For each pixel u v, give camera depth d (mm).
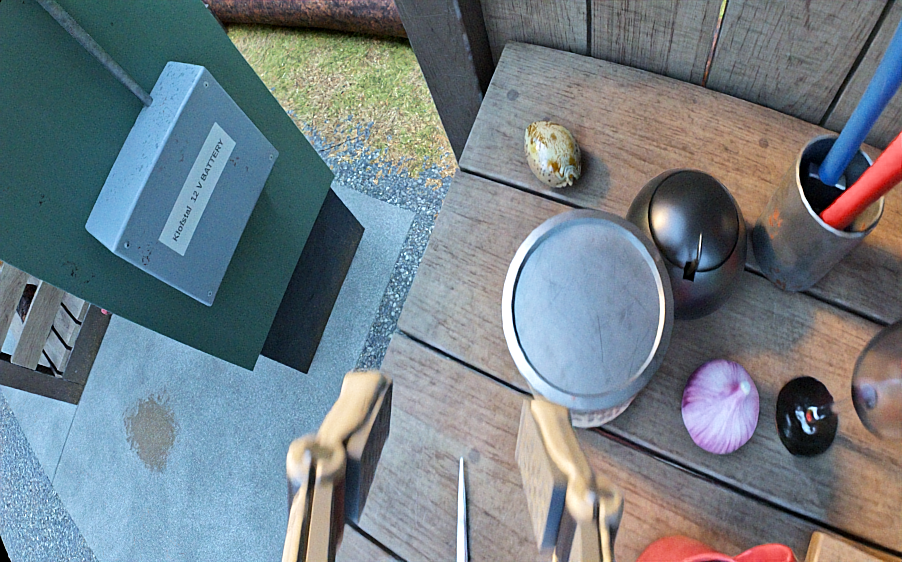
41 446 1693
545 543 89
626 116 436
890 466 278
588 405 252
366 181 1592
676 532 316
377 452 102
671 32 406
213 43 798
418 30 513
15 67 488
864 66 314
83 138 614
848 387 306
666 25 403
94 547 1443
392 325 1393
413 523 373
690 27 390
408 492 382
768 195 373
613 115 441
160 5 675
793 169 282
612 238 282
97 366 1719
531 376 266
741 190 382
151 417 1544
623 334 262
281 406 1406
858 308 321
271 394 1429
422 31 512
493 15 504
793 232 292
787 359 329
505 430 377
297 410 1386
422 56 553
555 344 272
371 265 1474
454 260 439
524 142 429
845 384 308
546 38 497
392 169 1577
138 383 1615
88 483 1544
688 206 314
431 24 495
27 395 1830
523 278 290
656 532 320
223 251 813
